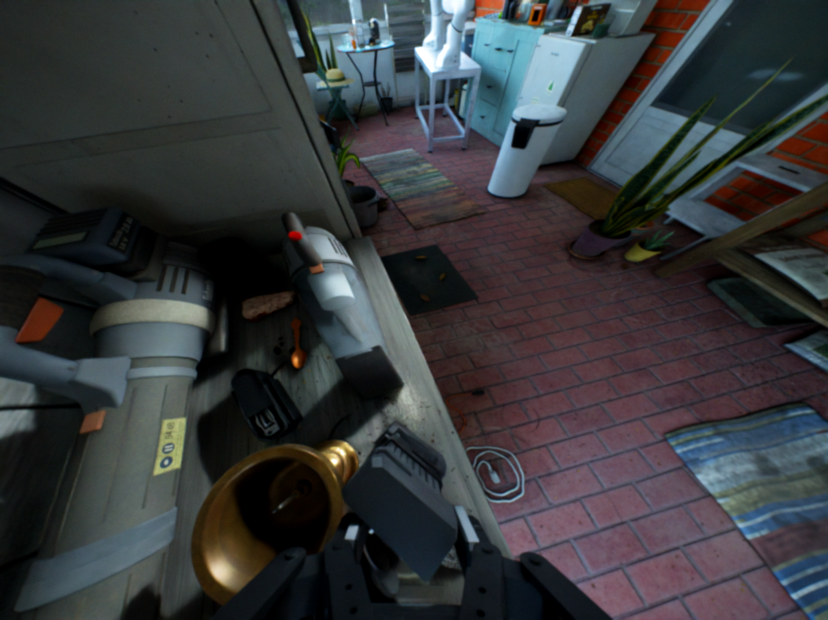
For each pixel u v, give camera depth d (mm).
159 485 213
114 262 270
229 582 144
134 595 173
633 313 1199
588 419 937
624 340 1118
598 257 1390
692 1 1199
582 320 1189
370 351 272
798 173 1022
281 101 287
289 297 398
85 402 223
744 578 685
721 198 1356
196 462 282
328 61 2534
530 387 1019
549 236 1557
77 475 193
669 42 1320
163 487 215
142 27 214
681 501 785
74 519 179
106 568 169
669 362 1047
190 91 259
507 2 1694
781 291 973
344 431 292
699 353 1065
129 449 212
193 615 213
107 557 172
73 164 295
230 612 72
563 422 936
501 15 1825
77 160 292
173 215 389
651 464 846
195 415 313
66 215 280
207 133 299
